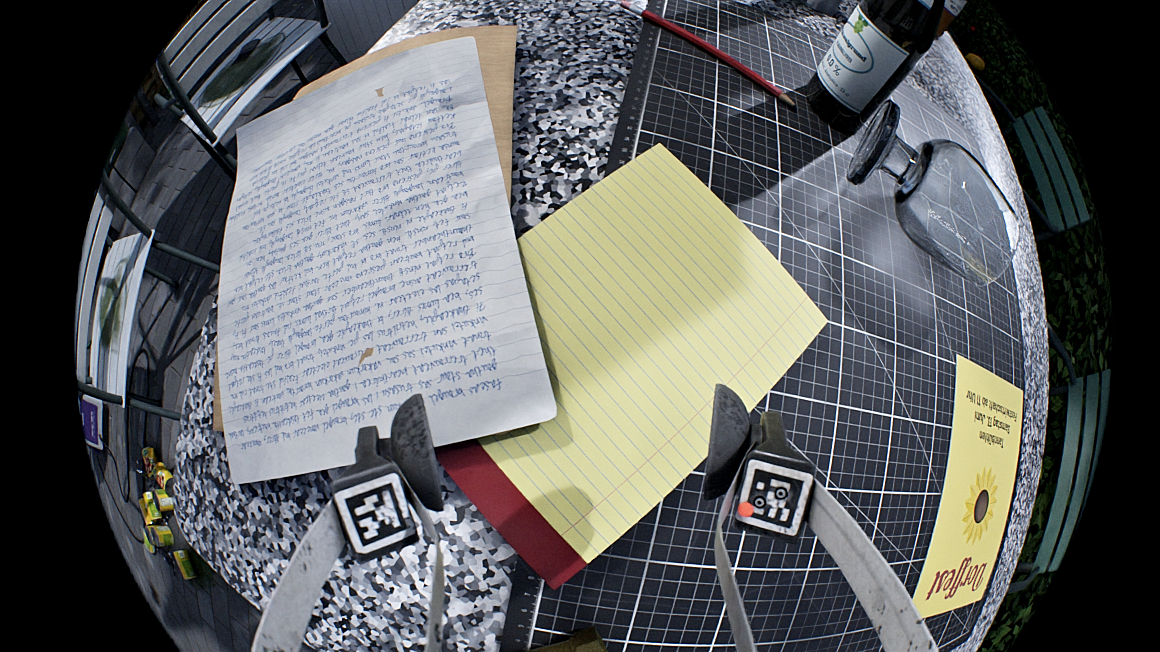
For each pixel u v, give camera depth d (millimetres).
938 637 179
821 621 185
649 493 190
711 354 208
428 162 222
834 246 240
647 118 250
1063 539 221
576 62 262
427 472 108
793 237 238
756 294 218
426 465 108
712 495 121
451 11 272
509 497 184
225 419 181
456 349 191
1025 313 261
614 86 258
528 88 252
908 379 225
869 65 196
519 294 200
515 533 181
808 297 221
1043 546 297
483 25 268
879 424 216
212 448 179
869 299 234
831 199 250
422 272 203
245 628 682
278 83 1117
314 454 178
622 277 213
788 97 270
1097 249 322
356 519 84
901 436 215
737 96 264
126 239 483
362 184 219
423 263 205
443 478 194
